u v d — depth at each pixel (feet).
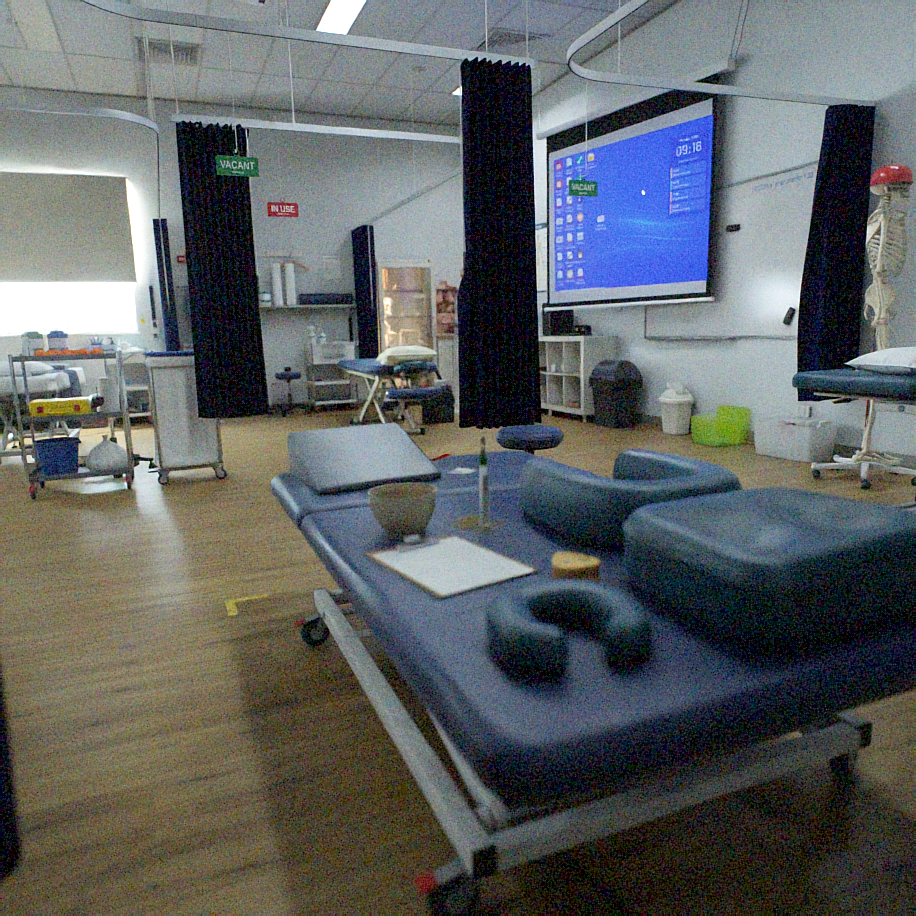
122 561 10.221
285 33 10.257
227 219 14.891
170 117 14.023
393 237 30.461
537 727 2.818
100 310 27.316
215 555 10.379
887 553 3.584
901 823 4.466
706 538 3.721
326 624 6.851
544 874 4.132
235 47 21.859
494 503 6.489
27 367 17.323
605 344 23.489
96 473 14.827
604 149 21.435
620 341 23.539
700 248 19.033
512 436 10.885
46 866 4.308
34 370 17.334
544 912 3.863
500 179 11.698
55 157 25.372
